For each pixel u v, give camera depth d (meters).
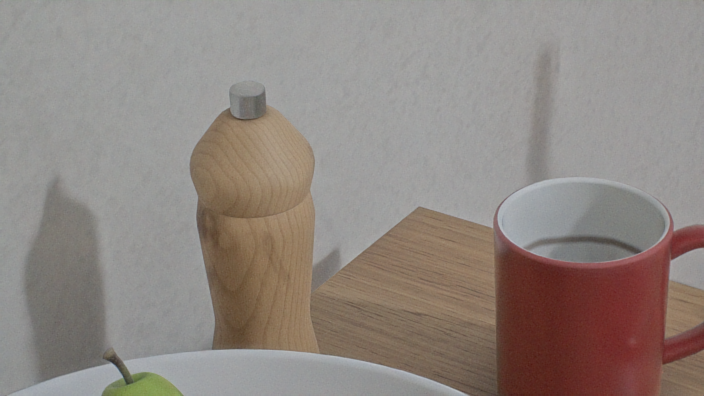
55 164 0.899
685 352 0.920
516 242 0.917
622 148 1.441
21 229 0.890
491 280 1.023
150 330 0.996
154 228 0.976
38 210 0.897
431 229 1.070
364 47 1.099
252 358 0.802
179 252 1.000
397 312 1.000
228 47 0.989
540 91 1.302
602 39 1.363
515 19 1.245
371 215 1.155
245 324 0.867
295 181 0.833
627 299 0.864
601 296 0.859
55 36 0.876
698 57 1.519
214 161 0.831
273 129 0.831
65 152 0.902
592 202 0.921
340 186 1.117
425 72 1.165
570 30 1.316
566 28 1.310
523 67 1.272
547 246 0.931
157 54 0.941
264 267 0.848
